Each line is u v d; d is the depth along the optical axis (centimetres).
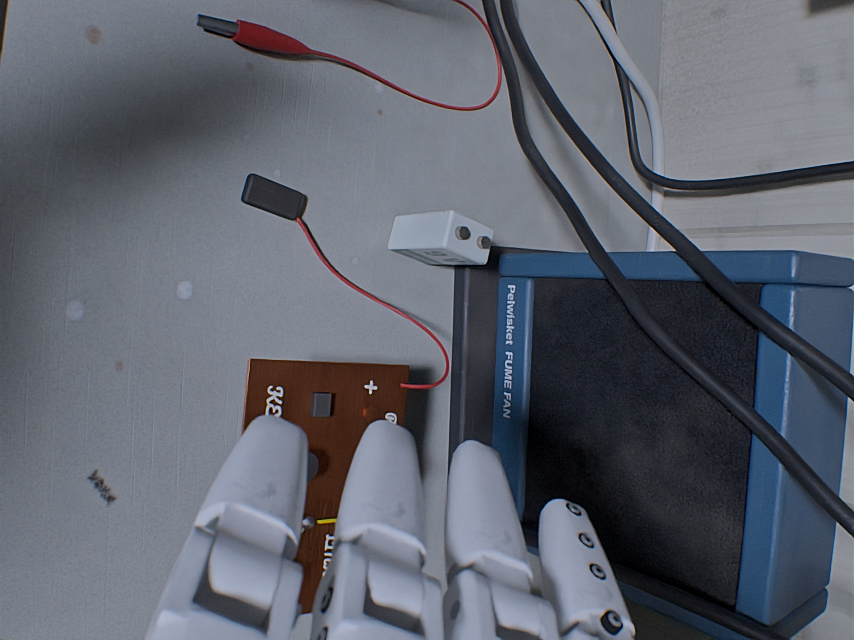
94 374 23.4
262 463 9.0
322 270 28.9
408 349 31.9
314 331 28.8
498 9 34.2
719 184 37.1
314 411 23.9
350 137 29.3
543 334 31.3
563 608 10.3
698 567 24.5
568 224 38.4
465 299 32.5
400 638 7.6
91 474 23.5
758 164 37.8
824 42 34.7
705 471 24.3
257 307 27.1
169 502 25.3
